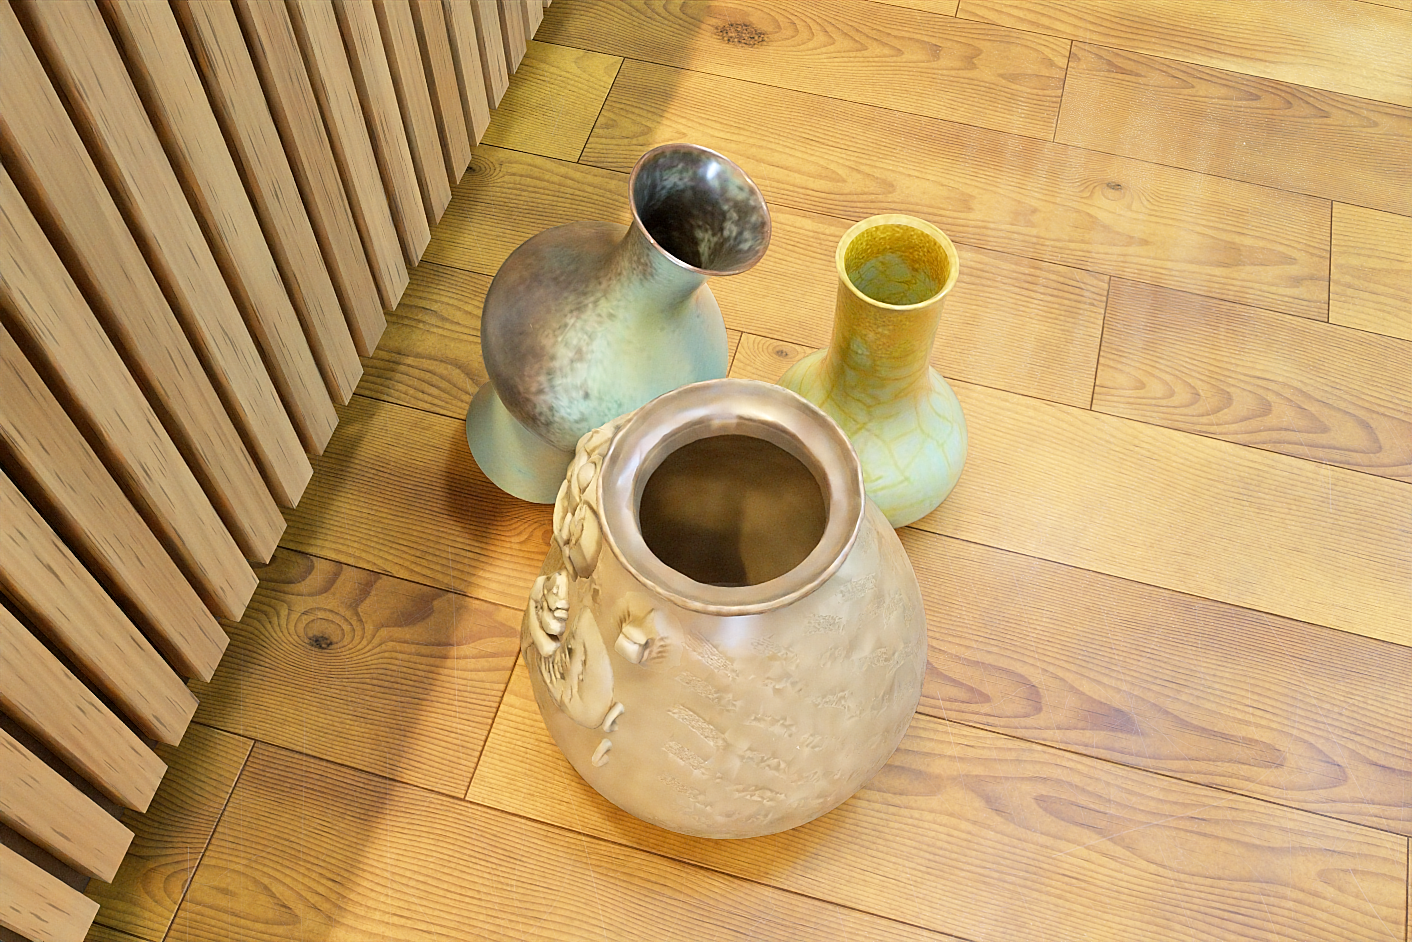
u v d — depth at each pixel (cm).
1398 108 120.0
